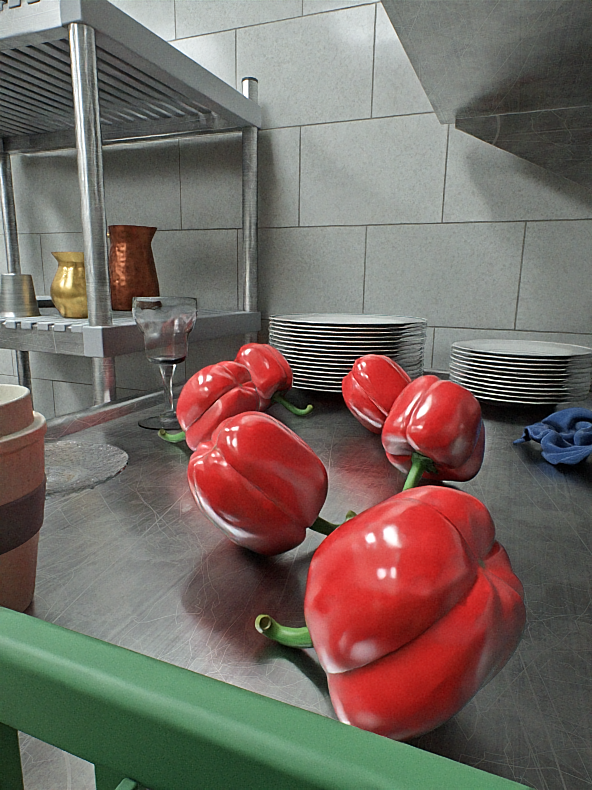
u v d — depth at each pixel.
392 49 0.997
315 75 1.060
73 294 0.840
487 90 0.778
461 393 0.472
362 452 0.586
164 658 0.263
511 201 0.968
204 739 0.103
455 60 0.676
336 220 1.098
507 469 0.540
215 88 0.932
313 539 0.386
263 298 1.196
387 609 0.188
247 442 0.322
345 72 1.037
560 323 0.975
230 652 0.268
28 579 0.294
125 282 1.068
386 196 1.051
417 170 1.020
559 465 0.554
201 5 1.123
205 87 0.904
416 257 1.051
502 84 0.754
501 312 1.010
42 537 0.383
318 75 1.057
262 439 0.326
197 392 0.534
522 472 0.532
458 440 0.457
